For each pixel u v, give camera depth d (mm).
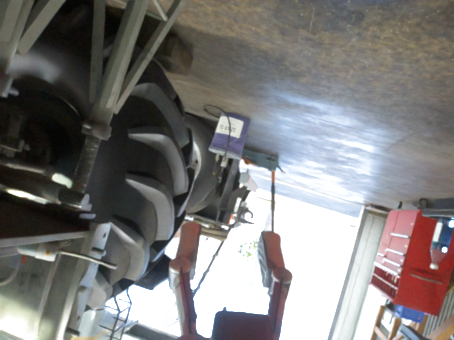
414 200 5980
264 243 256
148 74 2173
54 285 1389
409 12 1316
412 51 1574
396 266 5533
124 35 1350
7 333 4408
